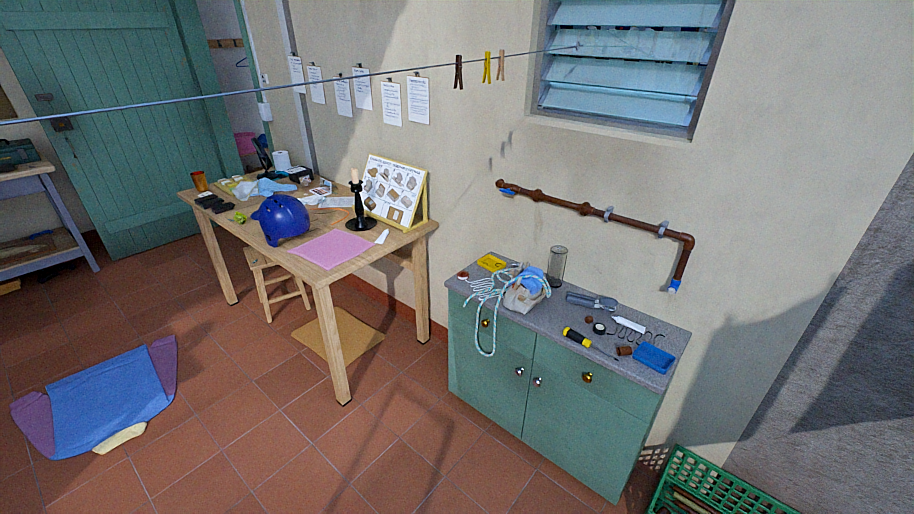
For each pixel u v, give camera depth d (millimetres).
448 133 1831
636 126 1346
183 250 3521
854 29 917
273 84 2647
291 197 1850
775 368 1317
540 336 1502
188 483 1769
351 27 1966
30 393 2170
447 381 2267
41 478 1786
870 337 1122
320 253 1811
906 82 898
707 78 1169
